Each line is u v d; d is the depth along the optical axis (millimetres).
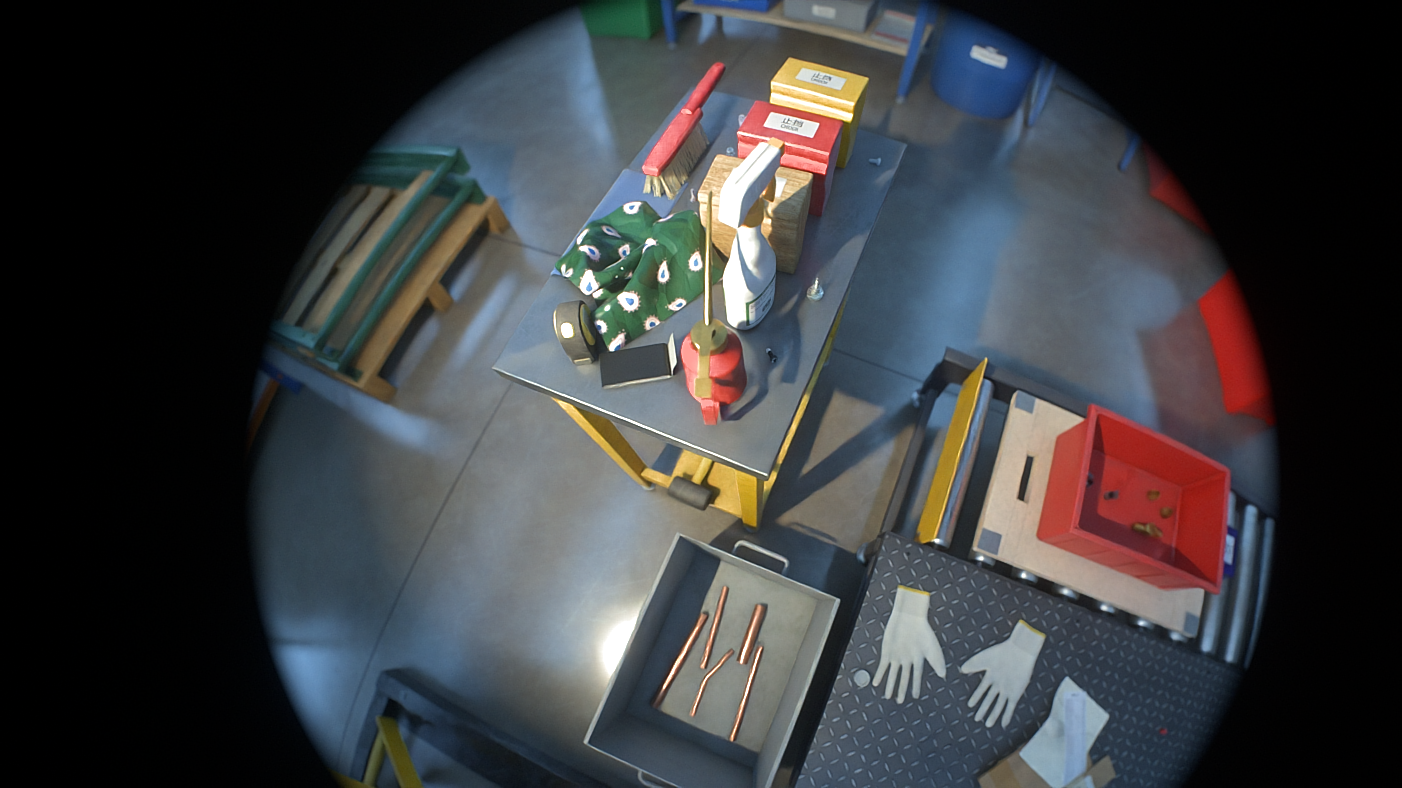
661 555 1254
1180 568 932
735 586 1193
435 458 1318
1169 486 1013
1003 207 1598
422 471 1307
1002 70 1503
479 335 1427
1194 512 942
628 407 589
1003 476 1018
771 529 1277
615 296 625
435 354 1409
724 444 578
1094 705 913
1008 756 870
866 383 1395
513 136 1679
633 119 1695
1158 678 926
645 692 1123
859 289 1483
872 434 1353
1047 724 880
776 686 1131
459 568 1236
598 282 575
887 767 885
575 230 1538
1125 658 939
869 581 1040
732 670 1140
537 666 1174
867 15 1571
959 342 1438
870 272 1502
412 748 1105
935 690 924
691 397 594
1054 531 912
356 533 1254
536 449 1328
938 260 1521
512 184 1602
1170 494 1008
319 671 1144
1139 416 1385
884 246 1532
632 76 1777
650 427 583
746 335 618
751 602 1183
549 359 606
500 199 1582
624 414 587
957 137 1695
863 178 697
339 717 1113
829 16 1613
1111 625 958
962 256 1529
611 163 1626
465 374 1390
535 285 1477
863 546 1252
